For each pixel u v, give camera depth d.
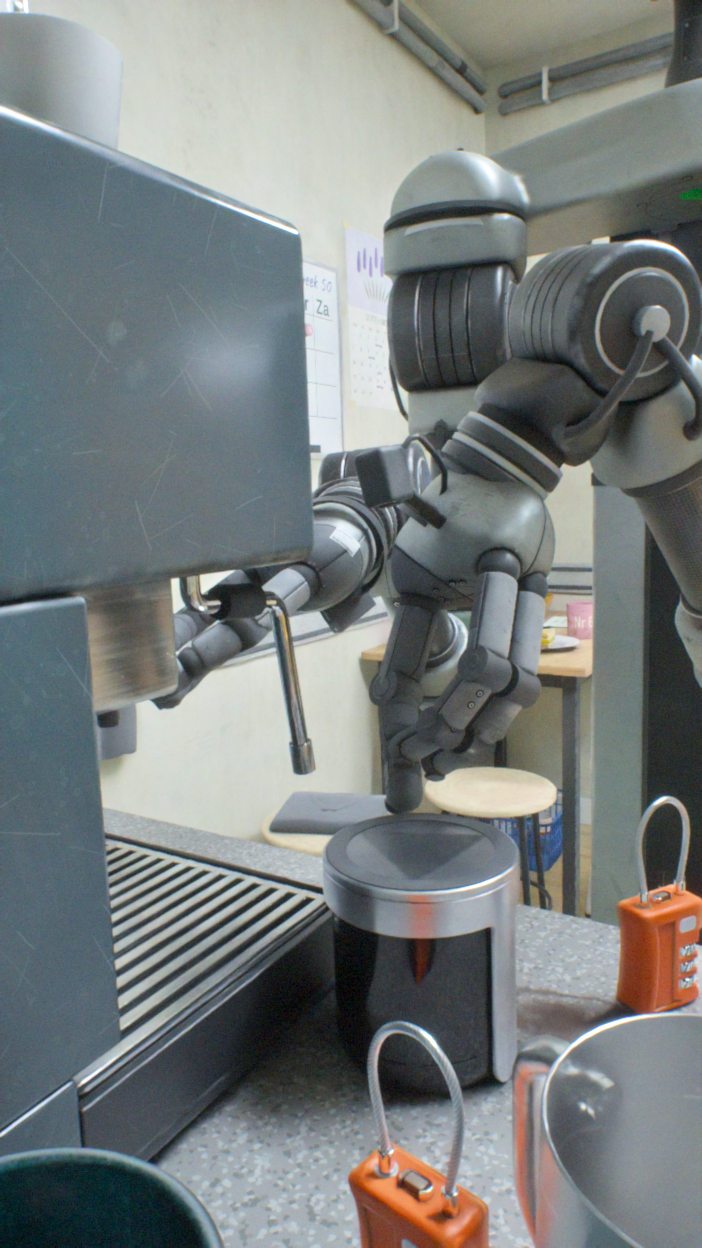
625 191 0.774
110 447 0.271
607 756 1.000
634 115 0.758
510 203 0.815
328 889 0.348
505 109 2.731
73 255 0.256
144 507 0.285
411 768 0.408
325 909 0.404
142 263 0.279
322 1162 0.309
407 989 0.330
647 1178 0.224
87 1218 0.211
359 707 2.310
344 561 0.495
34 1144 0.259
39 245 0.245
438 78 2.525
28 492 0.246
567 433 0.404
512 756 3.077
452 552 0.412
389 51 2.284
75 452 0.260
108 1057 0.302
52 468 0.253
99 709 0.355
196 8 1.668
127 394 0.276
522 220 0.840
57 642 0.257
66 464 0.257
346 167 2.136
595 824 1.019
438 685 0.781
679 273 0.397
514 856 0.348
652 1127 0.222
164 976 0.353
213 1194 0.297
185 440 0.299
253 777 1.932
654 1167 0.224
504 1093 0.341
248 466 0.329
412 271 0.854
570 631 2.342
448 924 0.323
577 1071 0.208
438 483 0.435
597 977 0.420
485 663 0.376
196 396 0.303
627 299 0.392
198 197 0.299
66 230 0.253
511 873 0.338
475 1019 0.336
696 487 0.453
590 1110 0.212
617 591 0.967
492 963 0.335
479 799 1.955
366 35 2.185
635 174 0.757
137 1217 0.206
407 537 0.439
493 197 0.802
